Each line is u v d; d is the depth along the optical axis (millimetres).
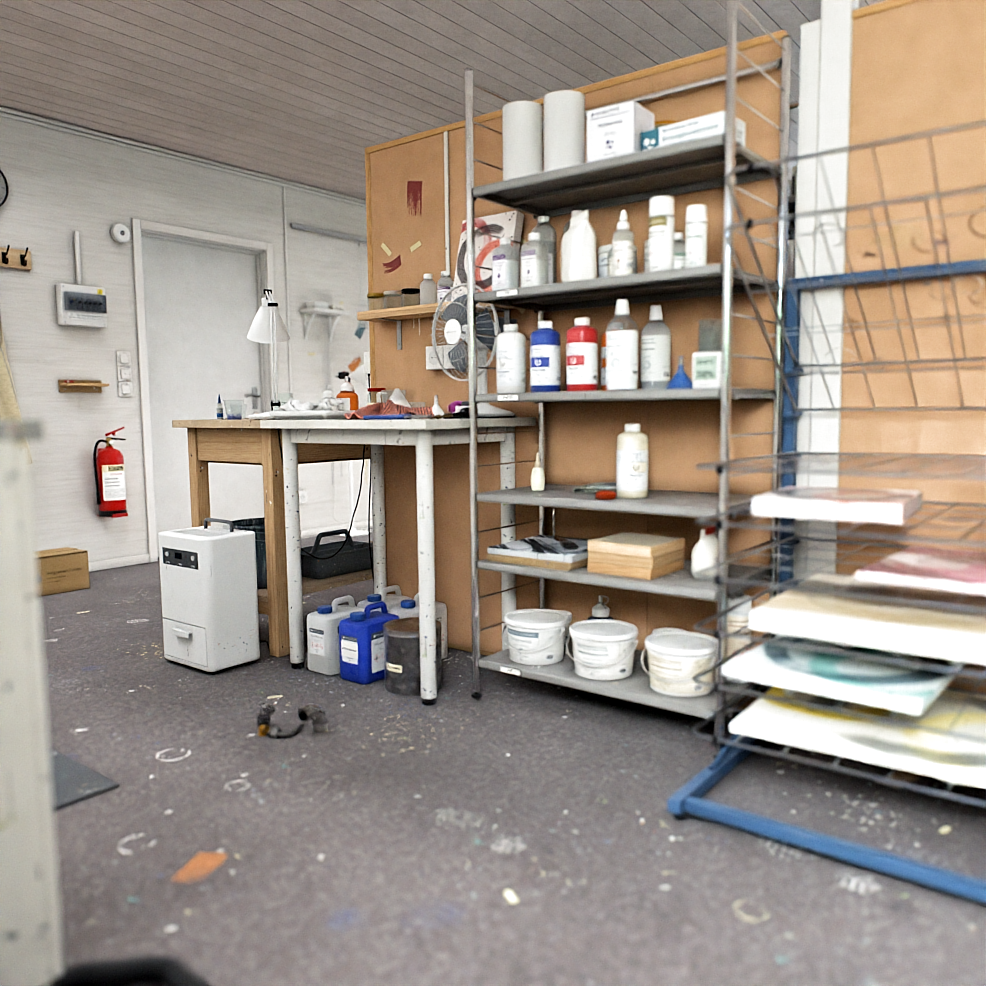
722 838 1786
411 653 2682
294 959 1406
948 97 2064
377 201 3262
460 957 1407
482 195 2480
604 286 2246
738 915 1515
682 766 2147
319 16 3420
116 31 3538
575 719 2480
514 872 1663
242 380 5725
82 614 3848
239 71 3962
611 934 1464
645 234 2587
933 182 2099
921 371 2152
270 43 3664
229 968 1385
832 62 2215
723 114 2084
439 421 2491
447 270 3067
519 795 1995
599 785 2044
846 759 2178
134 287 5004
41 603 4081
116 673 2967
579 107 2381
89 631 3545
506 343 2507
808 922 1492
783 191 2295
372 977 1360
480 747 2282
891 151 2151
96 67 3898
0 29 3504
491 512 3049
